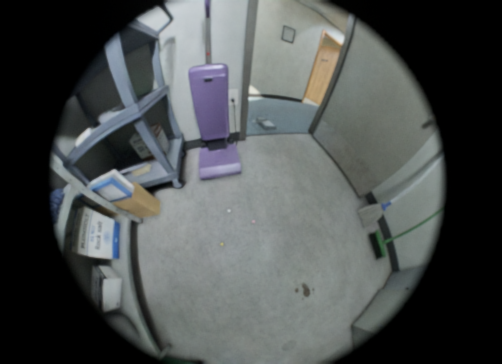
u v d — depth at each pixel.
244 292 0.387
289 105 1.879
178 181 0.611
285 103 1.930
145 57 0.185
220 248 0.510
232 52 0.360
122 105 0.265
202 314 0.285
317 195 0.730
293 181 0.782
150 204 0.489
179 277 0.387
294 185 0.763
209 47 0.260
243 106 0.707
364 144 0.584
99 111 0.217
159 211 0.567
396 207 0.401
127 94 0.141
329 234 0.569
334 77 0.578
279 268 0.466
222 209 0.632
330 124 0.872
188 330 0.198
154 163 0.562
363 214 0.587
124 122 0.194
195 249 0.490
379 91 0.260
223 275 0.432
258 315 0.309
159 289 0.314
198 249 0.492
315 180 0.807
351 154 0.743
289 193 0.723
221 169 0.723
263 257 0.499
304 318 0.273
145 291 0.275
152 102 0.268
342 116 0.702
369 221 0.530
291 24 0.549
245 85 0.568
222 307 0.327
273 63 1.330
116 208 0.317
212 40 0.264
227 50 0.342
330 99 0.739
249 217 0.618
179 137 0.690
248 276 0.439
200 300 0.334
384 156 0.427
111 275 0.154
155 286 0.317
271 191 0.722
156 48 0.161
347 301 0.276
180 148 0.623
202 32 0.203
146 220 0.524
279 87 1.826
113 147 0.451
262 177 0.779
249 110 1.459
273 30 0.707
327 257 0.485
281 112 1.545
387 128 0.335
